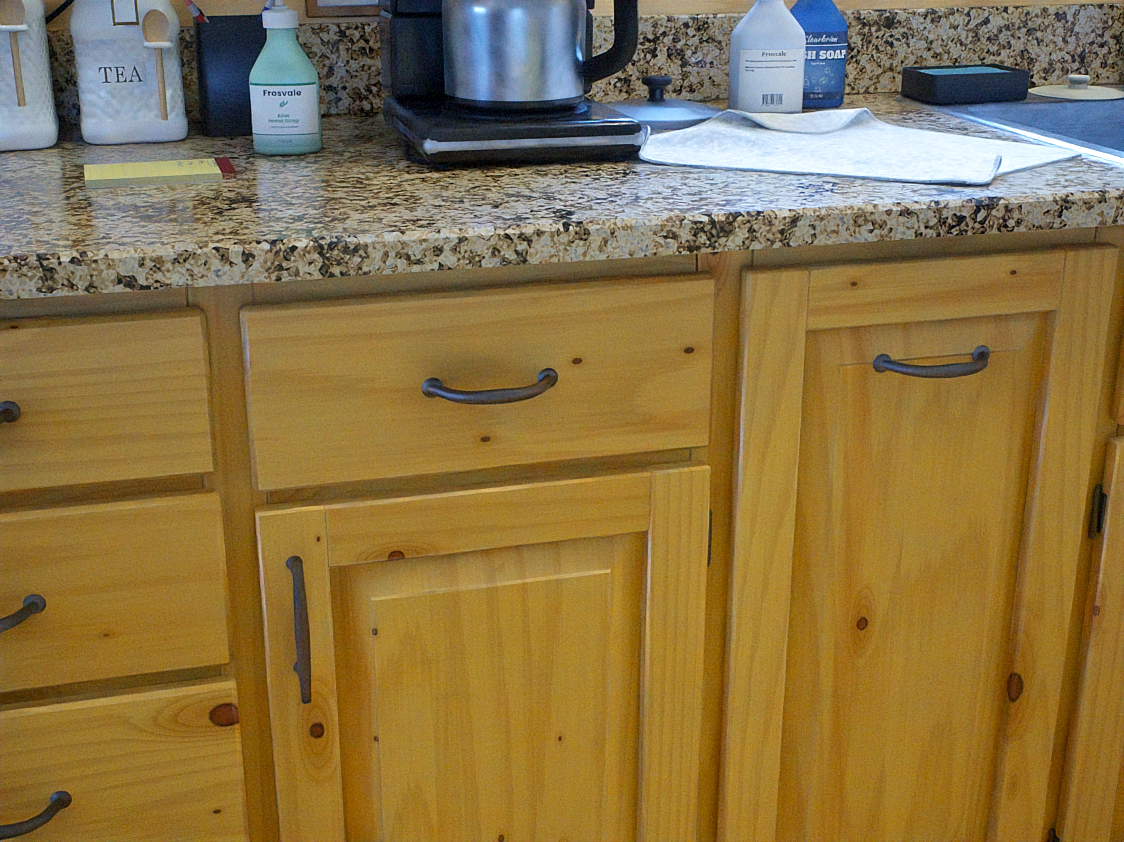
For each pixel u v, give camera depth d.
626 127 1.380
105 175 1.299
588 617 1.311
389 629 1.264
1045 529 1.408
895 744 1.450
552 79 1.372
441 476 1.251
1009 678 1.467
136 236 1.108
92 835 1.253
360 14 1.670
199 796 1.267
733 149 1.422
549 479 1.263
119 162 1.401
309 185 1.293
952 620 1.417
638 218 1.165
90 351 1.119
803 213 1.197
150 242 1.089
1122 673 1.493
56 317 1.114
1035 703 1.476
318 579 1.229
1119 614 1.466
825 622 1.380
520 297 1.194
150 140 1.500
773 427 1.294
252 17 1.576
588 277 1.226
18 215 1.179
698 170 1.356
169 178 1.298
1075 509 1.409
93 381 1.127
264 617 1.230
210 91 1.517
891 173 1.319
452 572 1.270
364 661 1.274
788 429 1.299
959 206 1.230
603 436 1.254
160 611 1.202
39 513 1.152
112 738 1.229
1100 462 1.425
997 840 1.524
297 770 1.284
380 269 1.120
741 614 1.350
